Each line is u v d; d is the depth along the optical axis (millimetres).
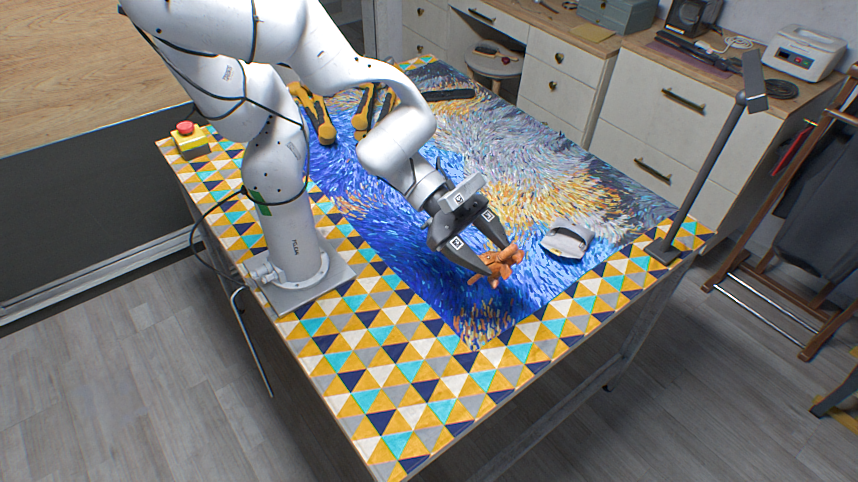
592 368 1747
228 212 1146
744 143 1597
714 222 1799
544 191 1233
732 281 2052
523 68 2167
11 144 1449
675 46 1719
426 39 2630
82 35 1402
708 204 1788
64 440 1513
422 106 762
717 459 1539
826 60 1526
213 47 581
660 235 1141
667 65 1685
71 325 1798
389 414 822
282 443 1529
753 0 1776
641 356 1787
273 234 888
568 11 2073
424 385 860
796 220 1572
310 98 1508
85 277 1823
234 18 554
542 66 2076
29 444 1502
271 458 1497
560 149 1362
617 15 1892
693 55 1678
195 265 2015
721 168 1693
